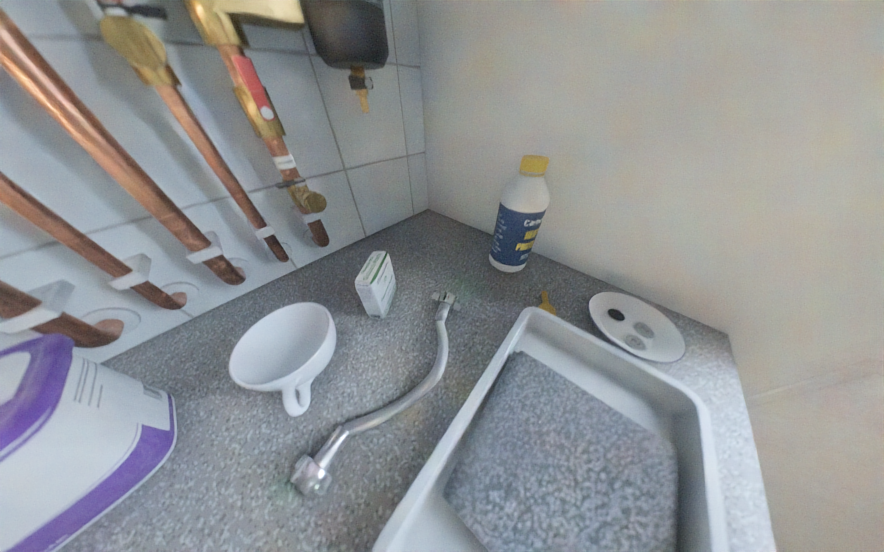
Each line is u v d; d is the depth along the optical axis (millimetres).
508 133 327
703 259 243
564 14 219
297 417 195
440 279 347
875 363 268
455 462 168
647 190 248
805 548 455
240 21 178
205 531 138
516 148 331
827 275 183
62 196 169
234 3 161
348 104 311
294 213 316
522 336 257
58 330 170
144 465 153
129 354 242
